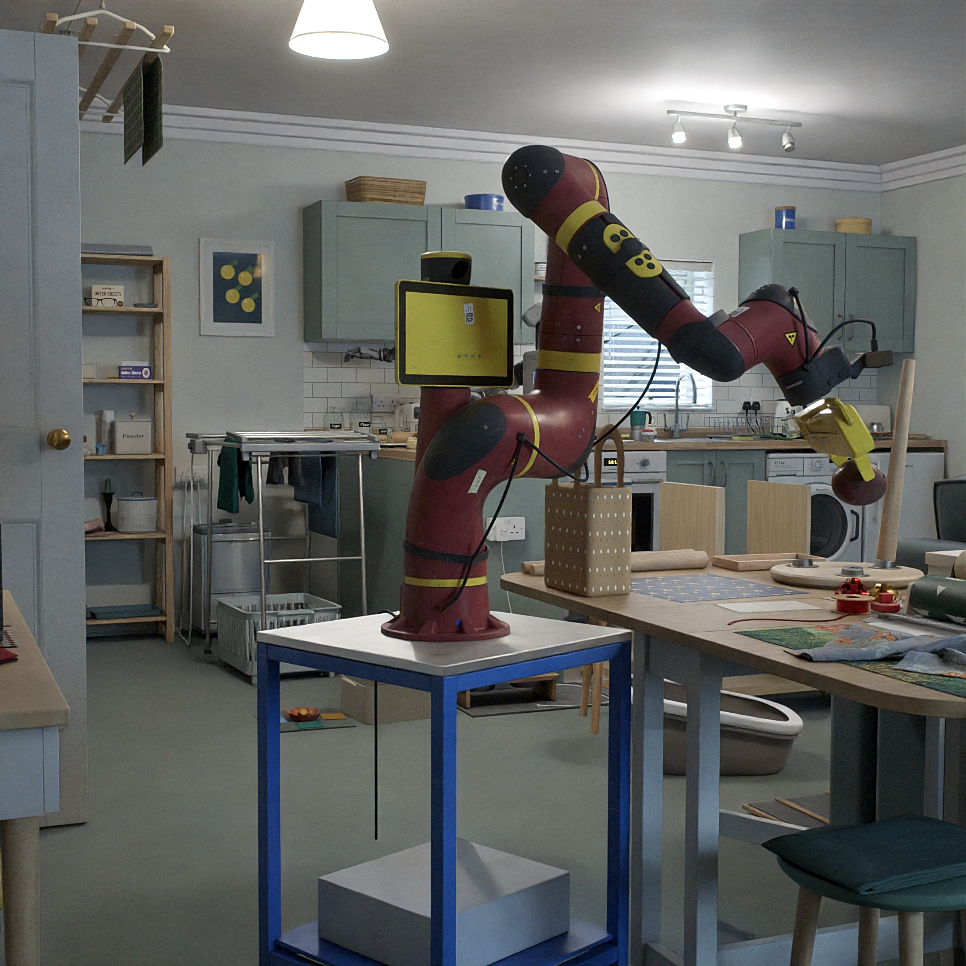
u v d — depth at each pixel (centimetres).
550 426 220.1
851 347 770.4
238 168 667.5
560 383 225.7
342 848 341.8
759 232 757.9
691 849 222.2
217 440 595.3
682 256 763.8
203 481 665.9
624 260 201.4
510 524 530.1
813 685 184.4
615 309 776.0
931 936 252.3
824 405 211.5
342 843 345.7
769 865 330.4
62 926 290.0
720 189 770.7
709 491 470.3
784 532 493.7
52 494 351.8
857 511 742.9
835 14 492.6
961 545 292.4
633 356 760.9
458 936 210.8
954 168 752.0
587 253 204.1
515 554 535.6
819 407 211.7
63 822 357.3
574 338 224.8
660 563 295.8
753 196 779.2
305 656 216.5
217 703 506.8
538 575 285.9
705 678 219.3
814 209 795.3
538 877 227.0
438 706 196.5
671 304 199.0
